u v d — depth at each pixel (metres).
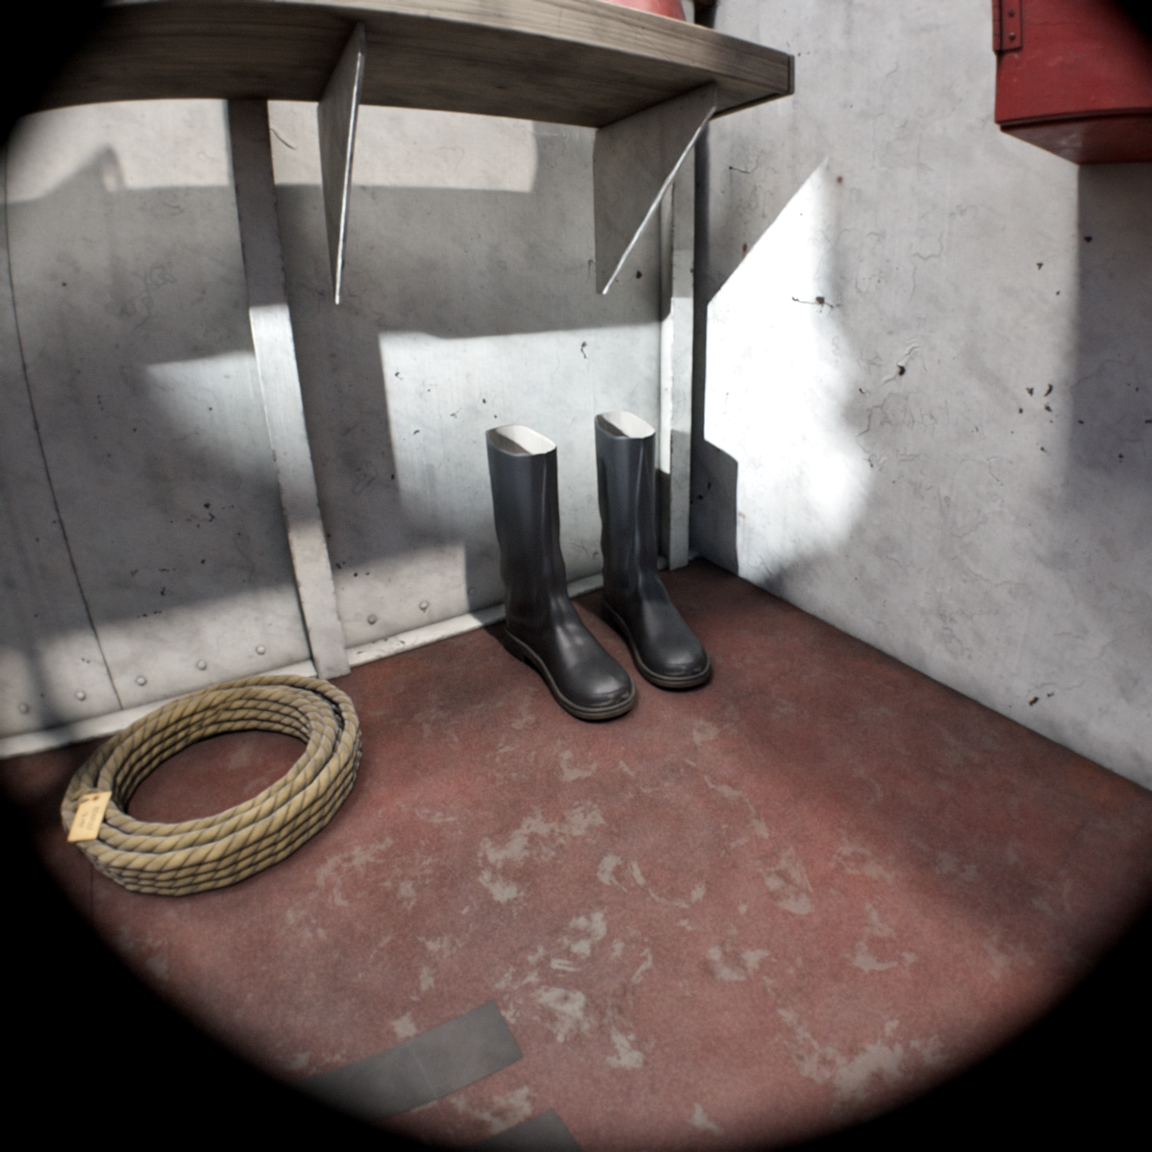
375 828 0.657
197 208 0.740
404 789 0.716
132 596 0.802
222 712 0.788
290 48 0.547
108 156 0.665
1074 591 0.702
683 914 0.556
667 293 1.155
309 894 0.569
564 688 0.861
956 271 0.765
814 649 0.989
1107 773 0.677
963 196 0.735
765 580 1.185
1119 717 0.668
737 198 1.069
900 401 0.873
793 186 0.961
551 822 0.670
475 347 0.999
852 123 0.846
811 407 1.015
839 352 0.948
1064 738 0.732
